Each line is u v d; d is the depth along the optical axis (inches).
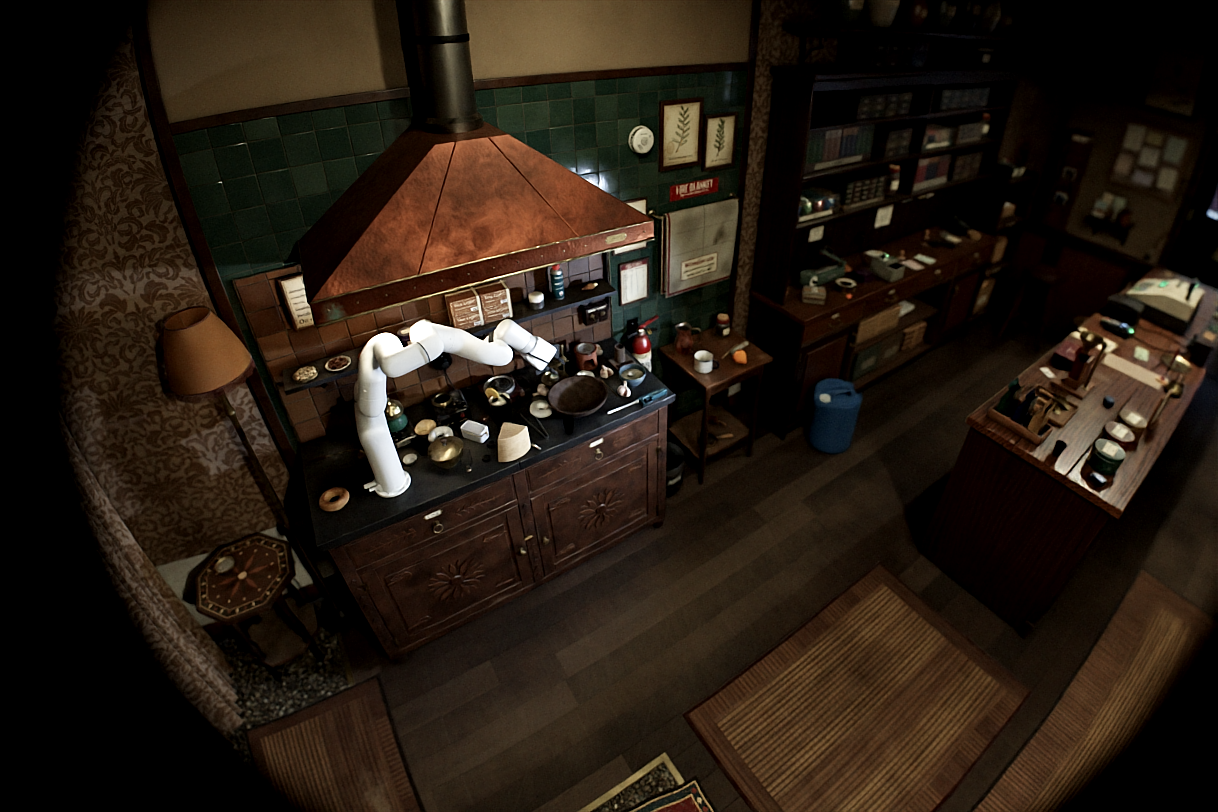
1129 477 76.83
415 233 61.35
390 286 60.11
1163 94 166.63
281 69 60.14
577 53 81.25
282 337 72.53
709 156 104.12
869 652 89.65
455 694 81.77
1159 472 124.64
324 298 56.23
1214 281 170.02
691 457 129.47
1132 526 110.87
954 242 156.02
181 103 55.05
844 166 116.15
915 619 94.76
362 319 78.45
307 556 82.66
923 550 106.35
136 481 67.28
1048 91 180.40
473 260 64.79
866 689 84.14
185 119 56.00
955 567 100.53
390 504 71.89
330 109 65.18
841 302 123.67
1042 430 85.43
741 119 105.23
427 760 72.68
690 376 109.80
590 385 92.91
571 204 71.41
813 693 83.80
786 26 100.21
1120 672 82.53
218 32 54.40
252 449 71.04
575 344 104.26
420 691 81.62
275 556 77.34
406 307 81.79
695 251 108.16
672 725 79.60
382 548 72.80
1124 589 97.43
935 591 99.80
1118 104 180.43
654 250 106.57
